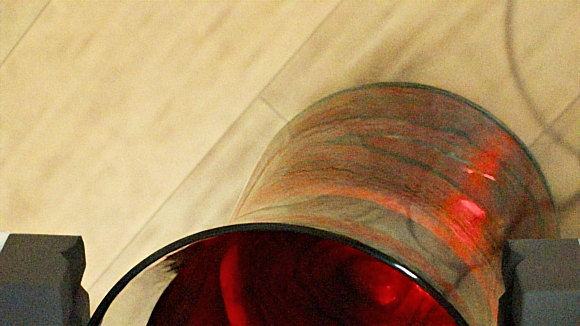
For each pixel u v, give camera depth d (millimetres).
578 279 153
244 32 234
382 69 229
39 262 157
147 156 245
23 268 156
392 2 226
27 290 152
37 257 158
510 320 164
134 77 241
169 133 242
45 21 243
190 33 236
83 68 244
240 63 235
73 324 165
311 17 230
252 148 239
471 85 226
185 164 243
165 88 240
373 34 228
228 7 233
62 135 248
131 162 246
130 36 240
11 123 250
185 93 240
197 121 240
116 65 242
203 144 241
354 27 228
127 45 240
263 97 236
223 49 236
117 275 252
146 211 247
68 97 246
